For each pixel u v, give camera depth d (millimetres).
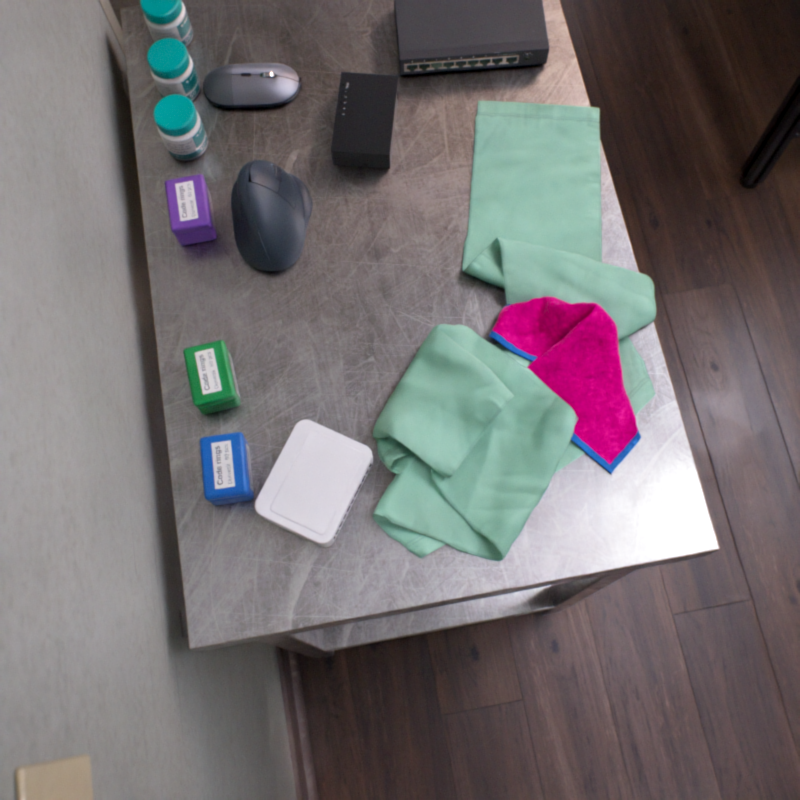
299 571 895
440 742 1647
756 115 2027
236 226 986
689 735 1639
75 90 934
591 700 1662
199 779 929
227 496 882
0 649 534
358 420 941
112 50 1150
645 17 2116
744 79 2057
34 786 532
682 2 2126
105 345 873
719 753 1628
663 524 899
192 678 975
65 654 632
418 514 902
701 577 1723
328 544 890
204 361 923
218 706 1075
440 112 1051
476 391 906
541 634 1700
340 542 903
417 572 892
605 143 2016
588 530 900
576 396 924
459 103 1054
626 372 944
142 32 1098
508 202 1011
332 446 905
